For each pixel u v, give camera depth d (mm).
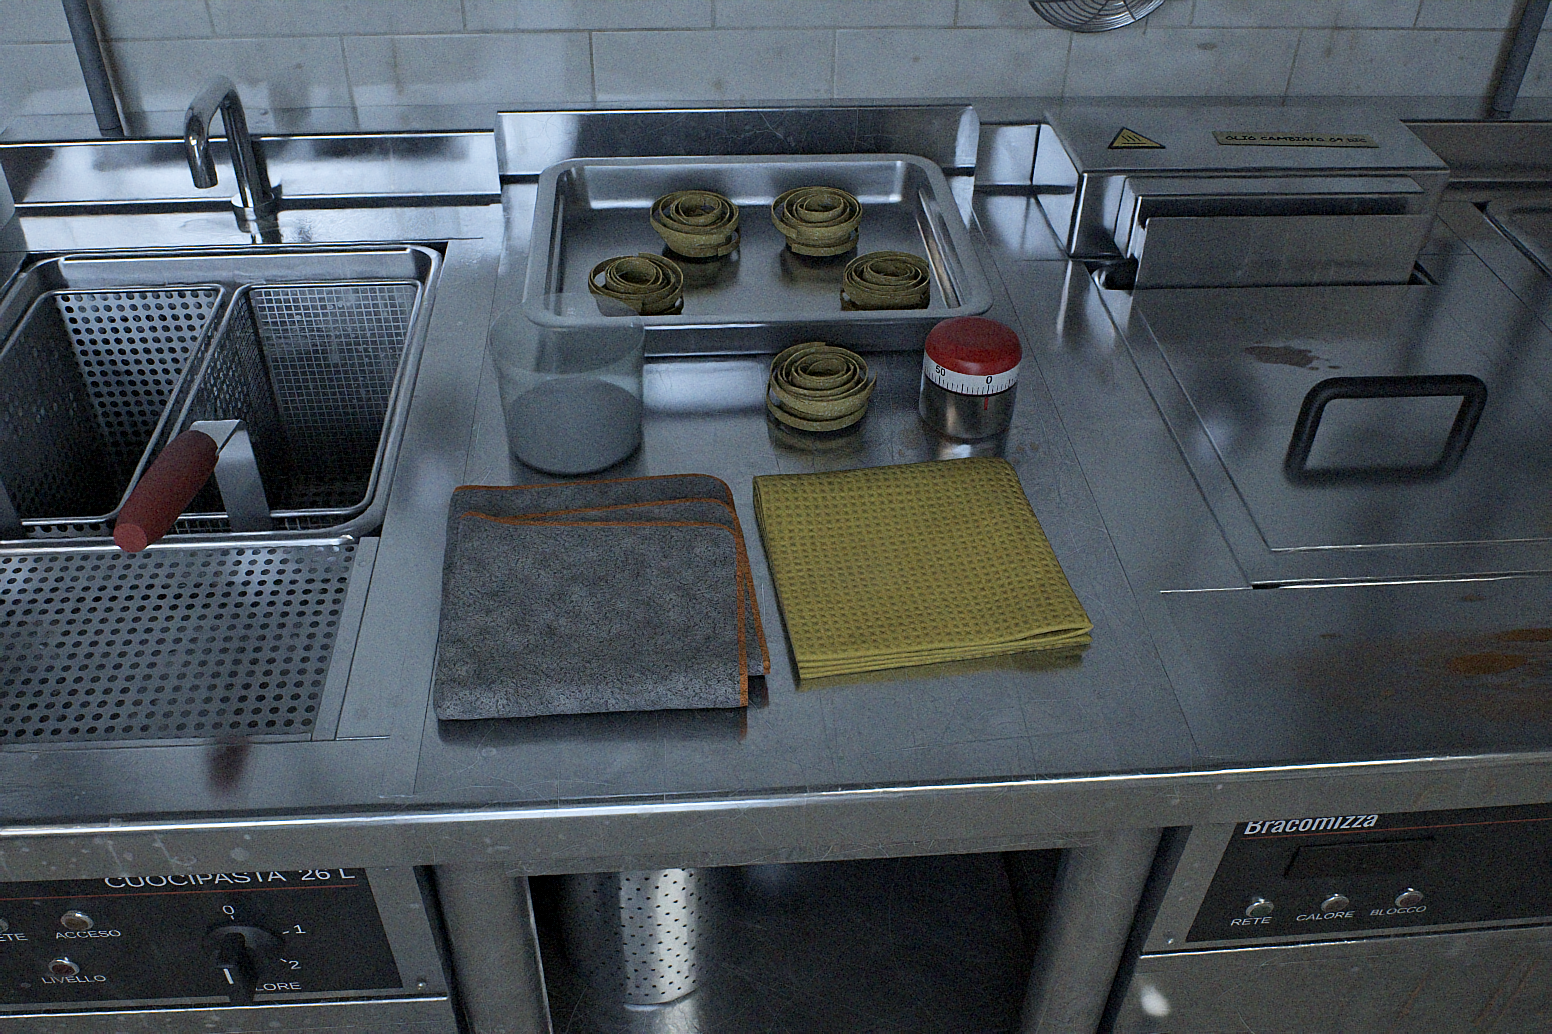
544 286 938
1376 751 671
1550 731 682
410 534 788
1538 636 736
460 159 1105
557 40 1104
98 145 1072
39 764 649
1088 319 991
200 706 689
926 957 1029
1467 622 745
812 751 666
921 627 718
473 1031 809
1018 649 720
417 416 881
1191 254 1010
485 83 1122
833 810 651
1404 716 689
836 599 736
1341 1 1130
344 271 1067
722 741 670
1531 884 773
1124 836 719
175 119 1100
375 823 633
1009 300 1010
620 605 720
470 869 693
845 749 667
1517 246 1100
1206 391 910
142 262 1048
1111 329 980
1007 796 655
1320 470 843
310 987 746
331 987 747
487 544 753
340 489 1170
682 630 706
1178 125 1085
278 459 1124
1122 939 789
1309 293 1022
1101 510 816
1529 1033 899
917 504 798
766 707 688
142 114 1107
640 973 964
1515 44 1134
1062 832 676
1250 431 875
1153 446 869
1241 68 1163
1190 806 671
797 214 1055
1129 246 1023
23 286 1013
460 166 1109
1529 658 724
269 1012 765
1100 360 948
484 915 720
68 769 647
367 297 1083
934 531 782
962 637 712
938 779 653
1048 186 1103
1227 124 1089
